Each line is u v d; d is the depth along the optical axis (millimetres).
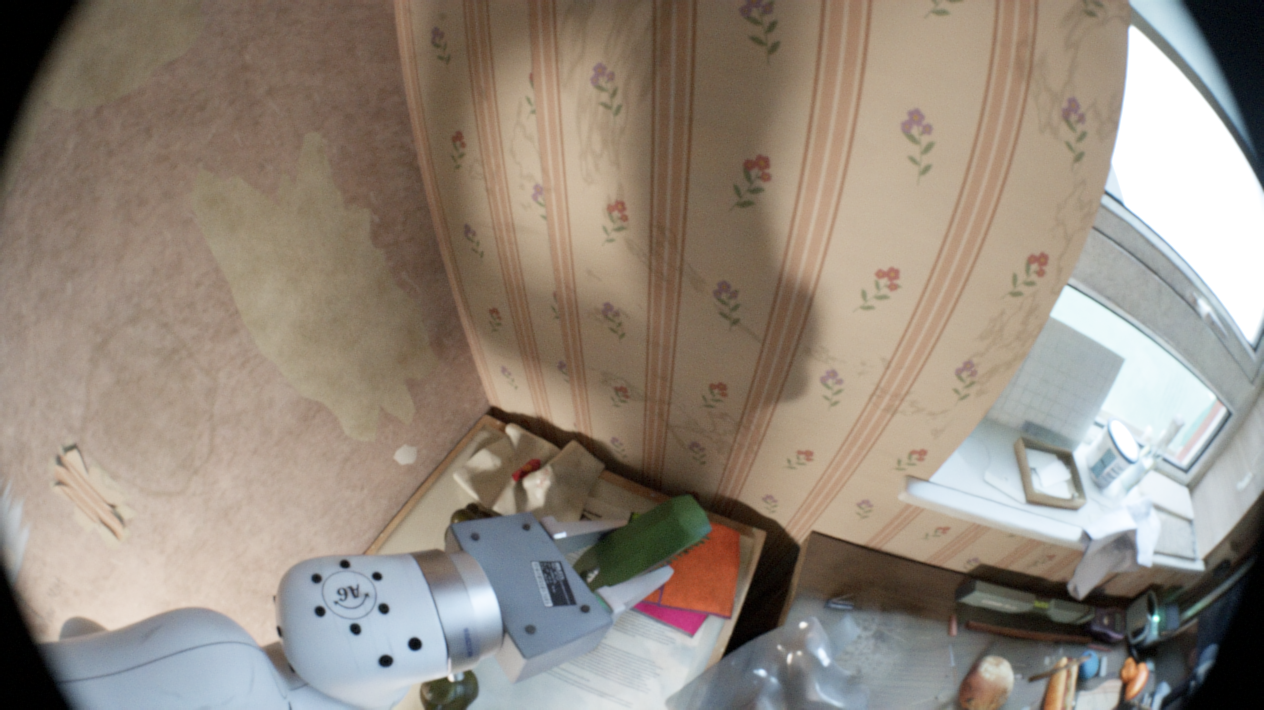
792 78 239
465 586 180
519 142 382
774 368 421
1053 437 409
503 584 210
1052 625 326
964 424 336
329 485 463
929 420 358
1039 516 330
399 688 144
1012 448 420
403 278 511
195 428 260
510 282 530
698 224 359
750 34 229
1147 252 207
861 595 477
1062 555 335
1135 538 205
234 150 230
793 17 206
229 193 244
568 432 714
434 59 347
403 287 516
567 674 421
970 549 433
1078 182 153
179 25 97
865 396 384
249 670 77
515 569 225
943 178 226
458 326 649
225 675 64
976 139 193
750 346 418
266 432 356
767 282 363
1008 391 437
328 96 303
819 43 211
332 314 418
